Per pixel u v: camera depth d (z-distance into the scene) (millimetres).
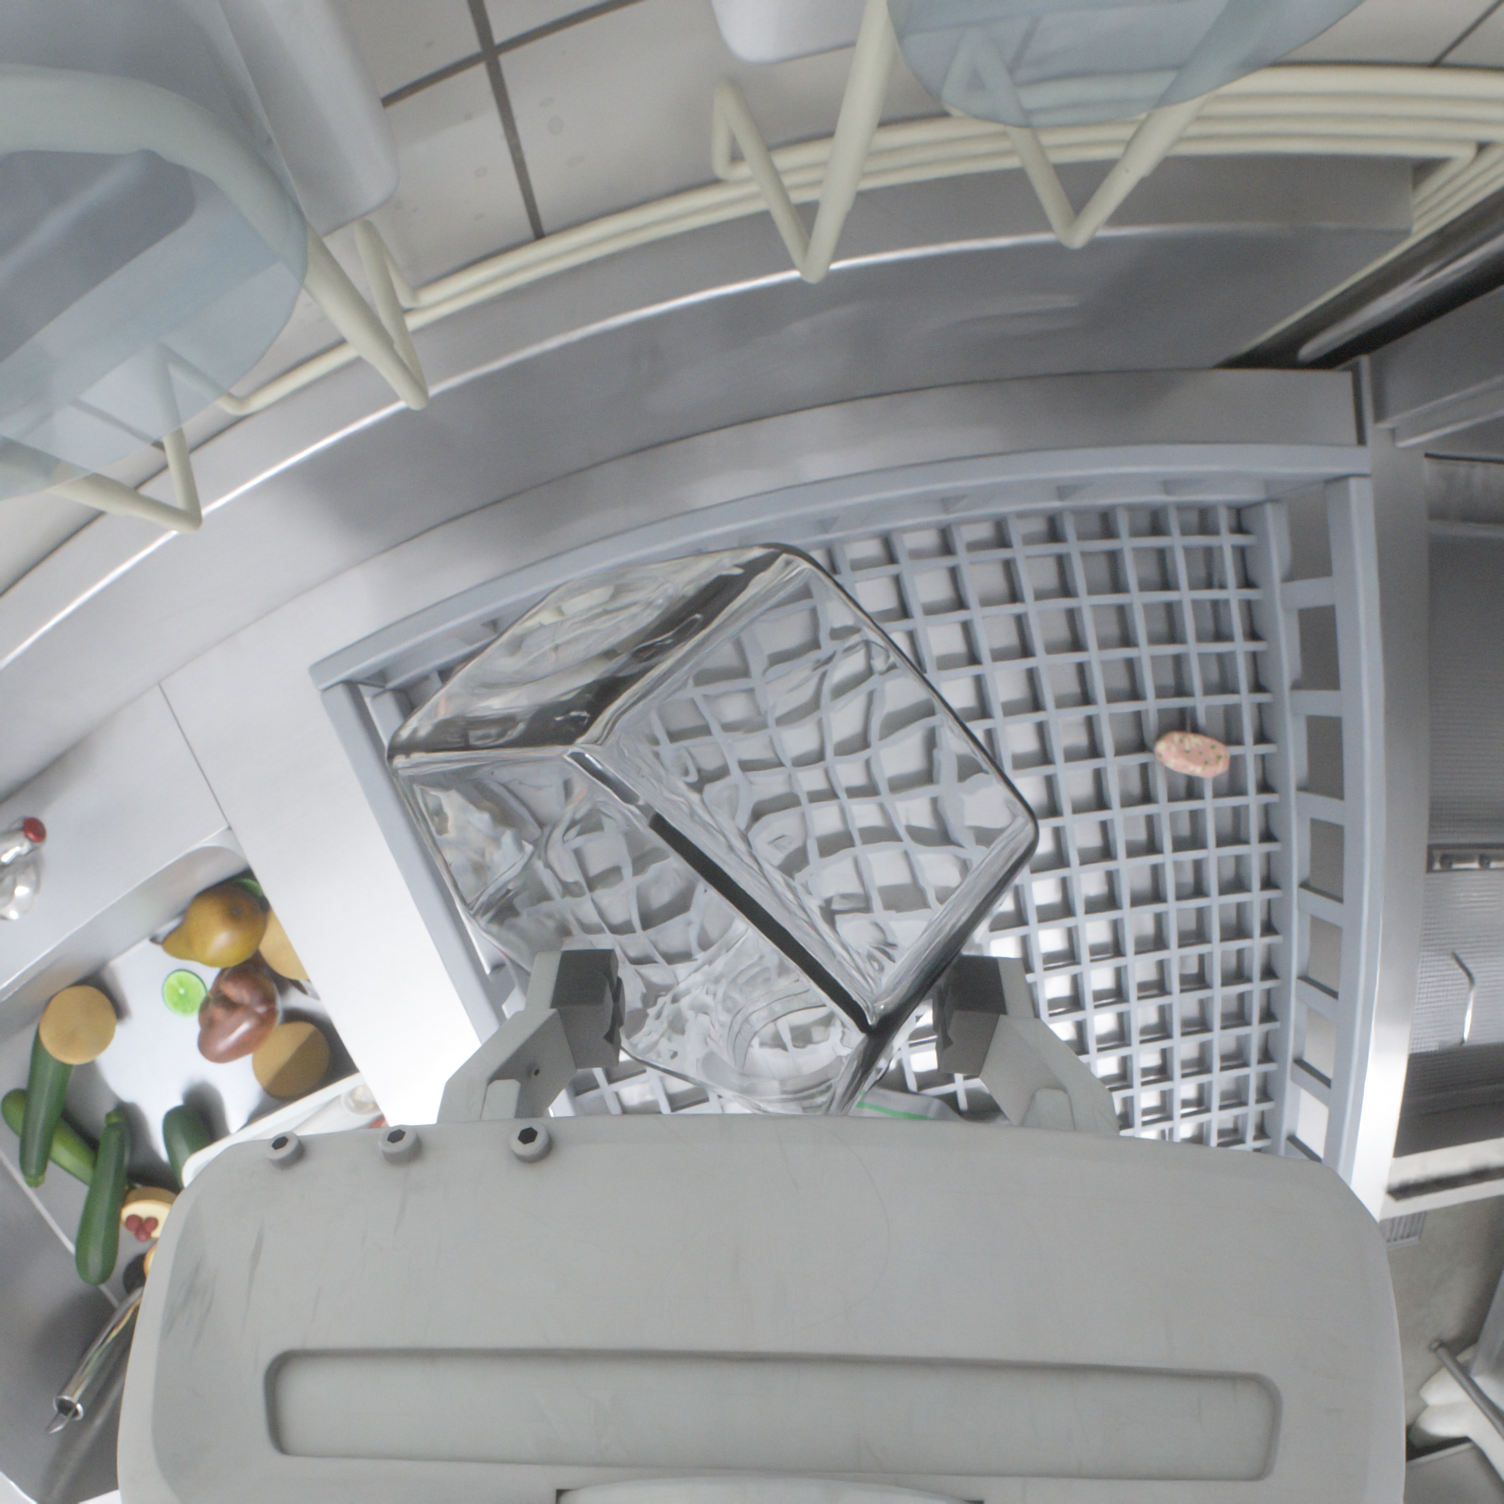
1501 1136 521
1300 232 93
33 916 372
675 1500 91
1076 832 394
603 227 102
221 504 165
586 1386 110
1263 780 357
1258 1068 482
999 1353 106
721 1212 112
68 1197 816
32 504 132
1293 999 432
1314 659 298
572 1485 104
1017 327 164
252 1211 117
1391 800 350
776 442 242
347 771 353
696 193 95
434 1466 105
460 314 130
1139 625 292
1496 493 198
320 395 143
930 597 302
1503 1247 1517
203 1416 106
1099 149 80
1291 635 273
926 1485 102
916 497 217
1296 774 330
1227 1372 105
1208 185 88
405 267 105
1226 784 362
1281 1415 102
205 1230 115
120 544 166
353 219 54
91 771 319
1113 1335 106
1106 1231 109
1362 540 194
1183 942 438
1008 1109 144
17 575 163
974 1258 109
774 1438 107
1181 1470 103
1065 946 445
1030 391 214
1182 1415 105
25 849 303
